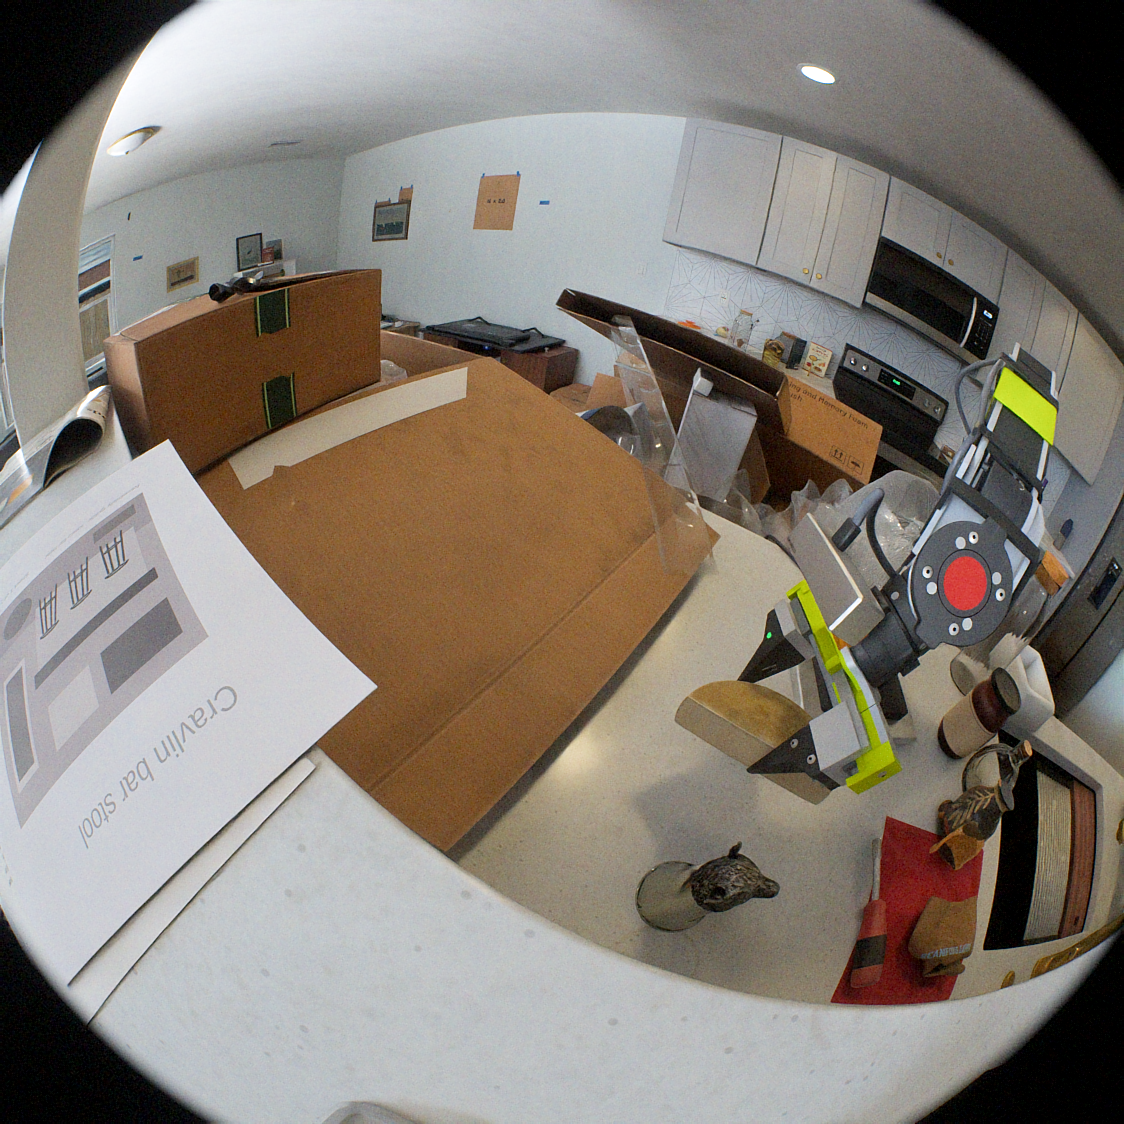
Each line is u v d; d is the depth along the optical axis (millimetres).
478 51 835
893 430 1618
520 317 3024
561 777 348
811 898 257
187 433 310
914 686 463
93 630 94
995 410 191
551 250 2577
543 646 386
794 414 1503
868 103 540
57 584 99
